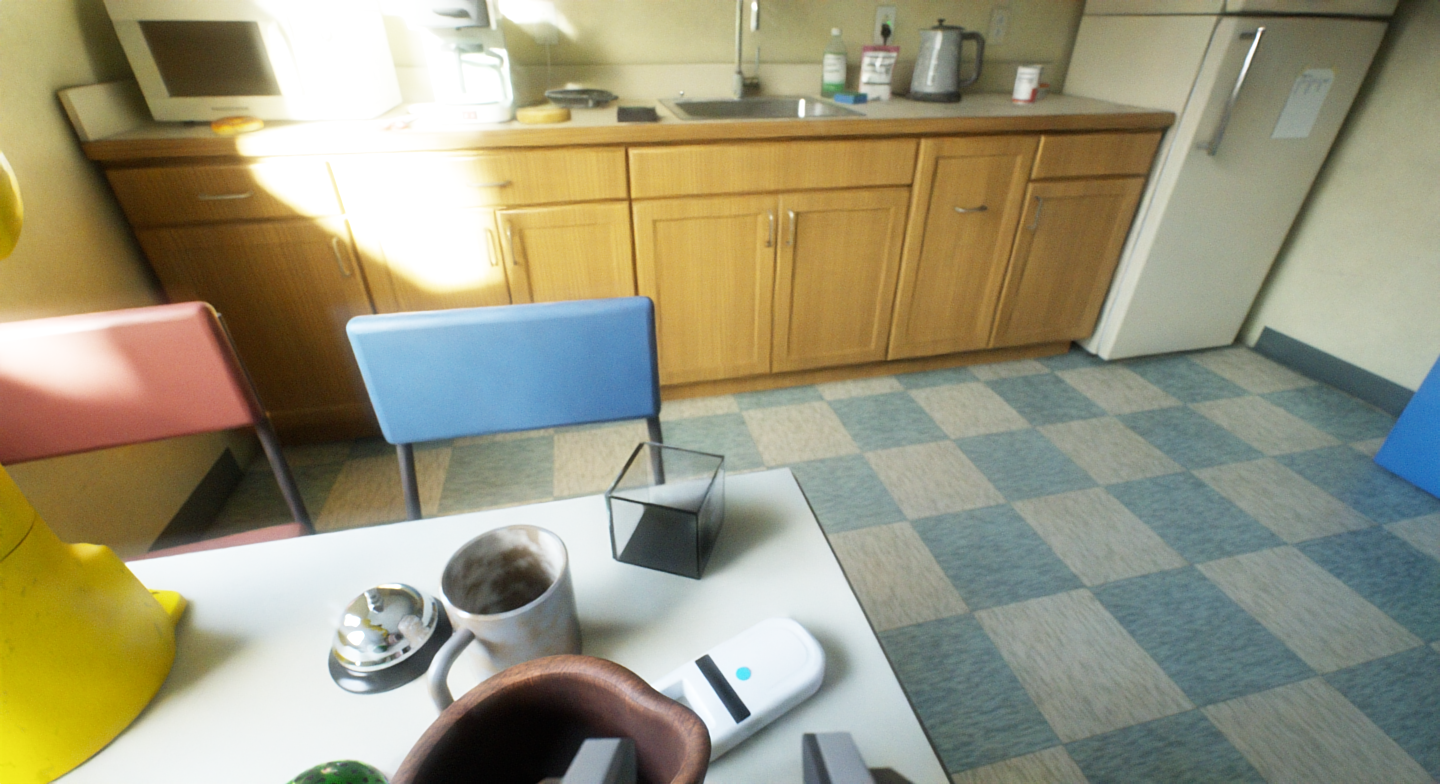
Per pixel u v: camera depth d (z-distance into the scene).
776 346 2.011
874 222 1.872
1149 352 2.352
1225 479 1.788
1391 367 2.082
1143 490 1.743
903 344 2.128
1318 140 2.021
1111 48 2.137
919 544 1.559
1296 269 2.327
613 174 1.615
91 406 0.786
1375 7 1.818
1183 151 1.929
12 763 0.356
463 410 0.827
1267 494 1.733
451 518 0.573
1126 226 2.091
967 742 1.131
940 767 0.386
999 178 1.893
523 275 1.697
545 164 1.563
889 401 2.137
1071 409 2.103
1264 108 1.909
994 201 1.931
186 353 0.794
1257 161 2.007
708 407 2.094
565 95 1.917
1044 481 1.774
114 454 1.318
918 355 2.169
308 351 1.672
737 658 0.427
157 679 0.424
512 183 1.568
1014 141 1.833
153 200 1.406
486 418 0.840
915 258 1.962
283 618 0.476
